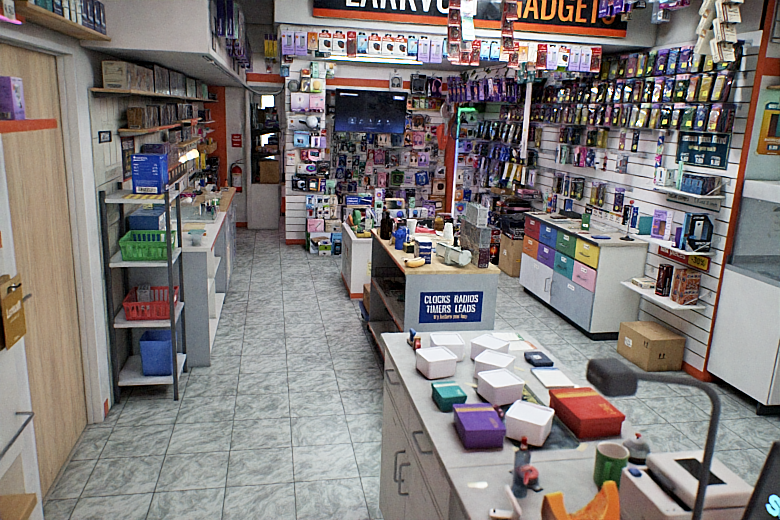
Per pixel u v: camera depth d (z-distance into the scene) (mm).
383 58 6944
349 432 3560
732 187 4137
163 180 3771
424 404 1960
